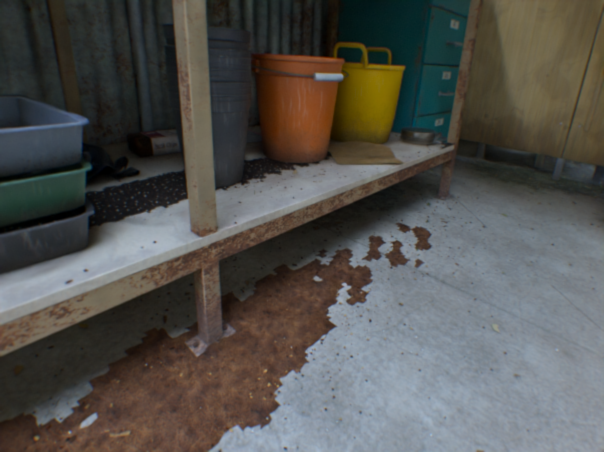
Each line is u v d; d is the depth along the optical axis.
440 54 1.617
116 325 0.699
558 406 0.588
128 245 0.549
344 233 1.127
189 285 0.831
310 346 0.677
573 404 0.593
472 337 0.726
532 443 0.527
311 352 0.661
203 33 0.502
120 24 1.159
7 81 0.981
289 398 0.572
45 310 0.435
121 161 0.811
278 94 0.949
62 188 0.488
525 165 2.077
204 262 0.603
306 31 1.784
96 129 1.171
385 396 0.586
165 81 1.315
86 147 0.825
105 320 0.710
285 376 0.611
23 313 0.418
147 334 0.681
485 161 2.117
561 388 0.622
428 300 0.832
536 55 1.774
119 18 1.153
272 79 0.940
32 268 0.479
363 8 1.654
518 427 0.549
